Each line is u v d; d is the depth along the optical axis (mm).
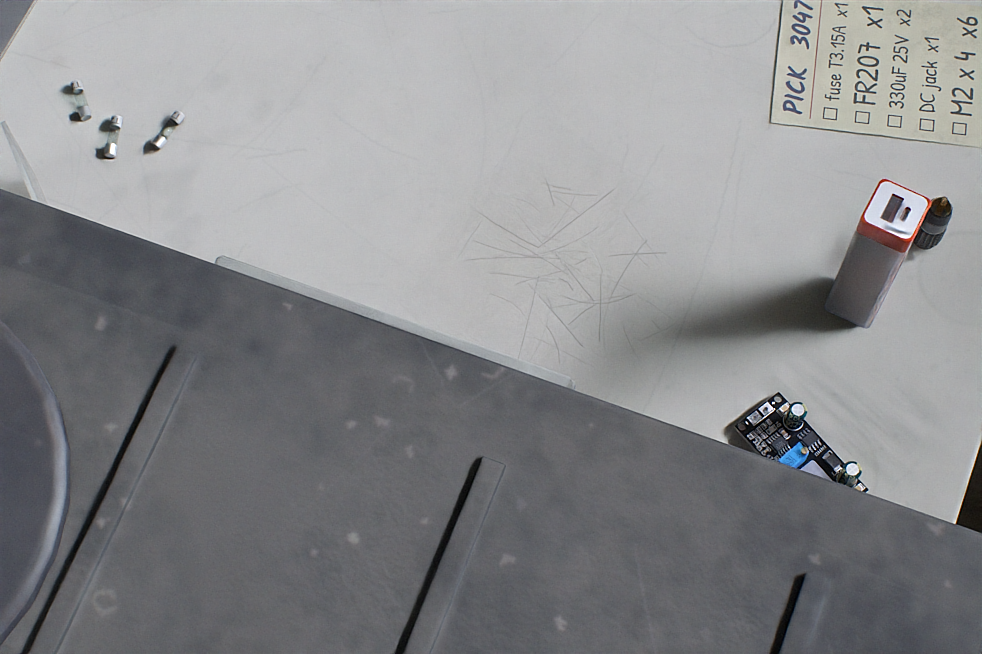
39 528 273
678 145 866
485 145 867
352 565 275
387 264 846
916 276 841
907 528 276
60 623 272
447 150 866
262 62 884
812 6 890
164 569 275
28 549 271
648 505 278
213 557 276
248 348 287
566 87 877
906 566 274
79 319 289
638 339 832
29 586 270
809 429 811
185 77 881
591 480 279
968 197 855
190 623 272
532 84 878
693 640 271
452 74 880
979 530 1570
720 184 859
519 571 275
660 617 272
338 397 284
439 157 865
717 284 841
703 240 849
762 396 822
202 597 274
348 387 285
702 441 281
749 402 821
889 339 831
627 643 271
